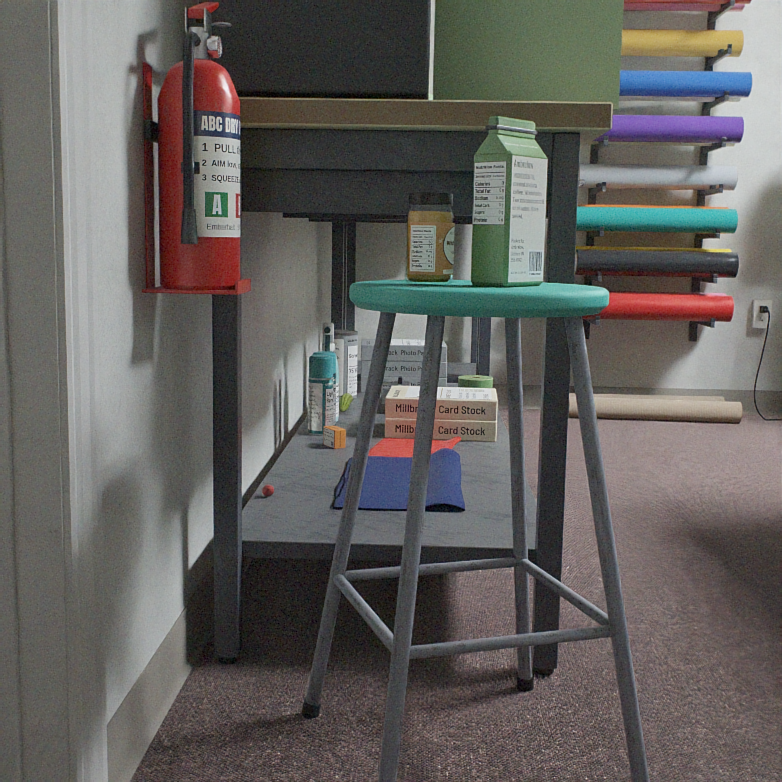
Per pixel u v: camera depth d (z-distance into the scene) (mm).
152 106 1419
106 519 1255
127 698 1352
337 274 3623
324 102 1533
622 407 4112
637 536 2498
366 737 1467
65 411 1085
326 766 1384
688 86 3896
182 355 1627
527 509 1946
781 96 4163
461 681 1659
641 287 4289
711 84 3889
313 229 3433
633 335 4318
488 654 1769
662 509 2756
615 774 1377
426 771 1376
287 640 1814
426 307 1190
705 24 4136
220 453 1655
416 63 1525
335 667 1704
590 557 2324
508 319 1447
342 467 2274
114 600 1296
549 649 1679
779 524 2629
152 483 1465
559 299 1193
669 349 4320
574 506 2771
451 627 1889
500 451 2478
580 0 1594
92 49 1163
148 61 1393
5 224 1055
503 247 1291
